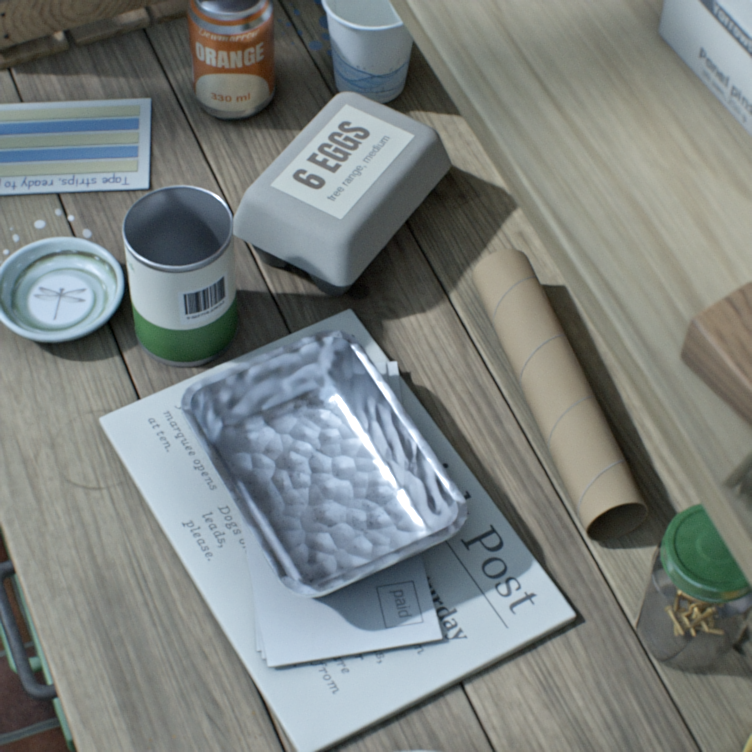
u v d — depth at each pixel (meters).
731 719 1.050
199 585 1.090
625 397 1.200
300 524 1.111
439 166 1.266
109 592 1.093
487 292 1.213
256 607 1.076
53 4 1.356
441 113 1.366
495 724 1.045
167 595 1.094
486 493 1.139
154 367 1.204
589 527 1.127
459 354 1.219
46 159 1.319
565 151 0.756
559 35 0.803
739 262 0.720
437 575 1.099
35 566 1.103
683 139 0.763
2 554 2.123
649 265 0.717
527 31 0.804
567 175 0.747
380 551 1.100
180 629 1.079
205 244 1.204
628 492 1.101
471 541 1.115
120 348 1.216
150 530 1.123
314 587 1.036
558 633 1.085
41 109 1.353
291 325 1.230
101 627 1.078
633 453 1.171
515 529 1.132
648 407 0.689
